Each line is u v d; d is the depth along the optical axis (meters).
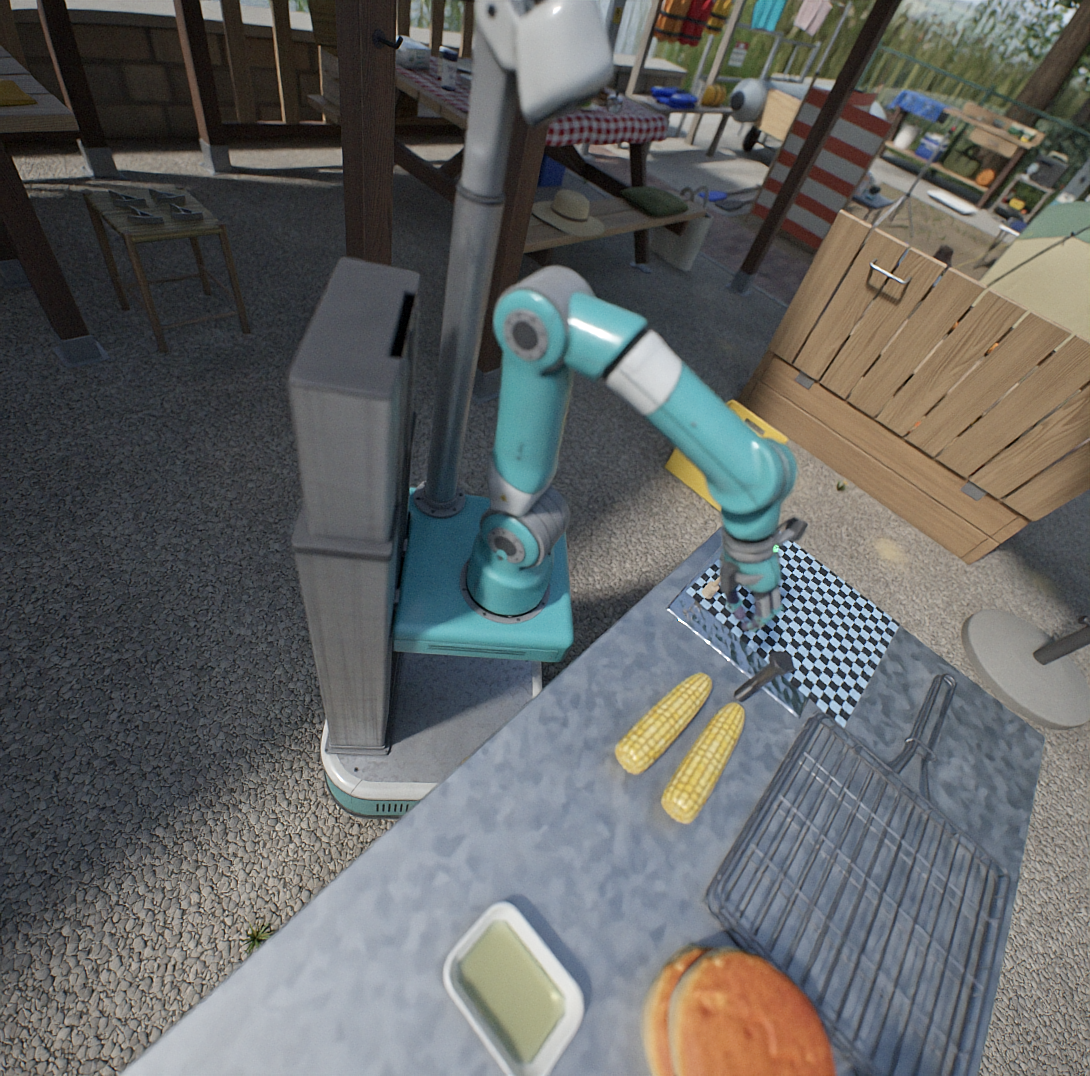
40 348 1.892
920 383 2.162
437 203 3.452
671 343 3.039
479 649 0.845
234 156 3.169
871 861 0.689
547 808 0.662
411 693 1.207
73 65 2.359
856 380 2.344
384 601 0.684
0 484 1.541
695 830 0.688
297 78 3.347
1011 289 4.270
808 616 0.968
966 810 0.802
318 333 0.491
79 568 1.446
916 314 2.026
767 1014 0.521
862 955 0.619
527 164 1.662
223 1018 0.486
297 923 0.539
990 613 2.177
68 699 1.251
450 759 1.139
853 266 2.083
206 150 2.925
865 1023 0.603
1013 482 2.133
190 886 1.099
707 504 2.242
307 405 0.464
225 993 0.496
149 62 2.841
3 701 1.219
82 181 2.612
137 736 1.238
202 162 3.017
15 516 1.493
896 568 2.283
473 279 0.641
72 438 1.694
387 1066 0.492
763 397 2.711
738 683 0.844
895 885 0.707
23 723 1.202
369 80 1.195
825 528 2.335
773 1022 0.518
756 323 3.493
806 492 2.466
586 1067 0.524
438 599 0.841
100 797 1.153
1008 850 0.778
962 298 1.894
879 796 0.781
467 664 1.282
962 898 0.688
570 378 0.598
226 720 1.303
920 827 0.766
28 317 1.970
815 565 1.056
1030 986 1.369
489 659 1.304
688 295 3.506
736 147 6.584
